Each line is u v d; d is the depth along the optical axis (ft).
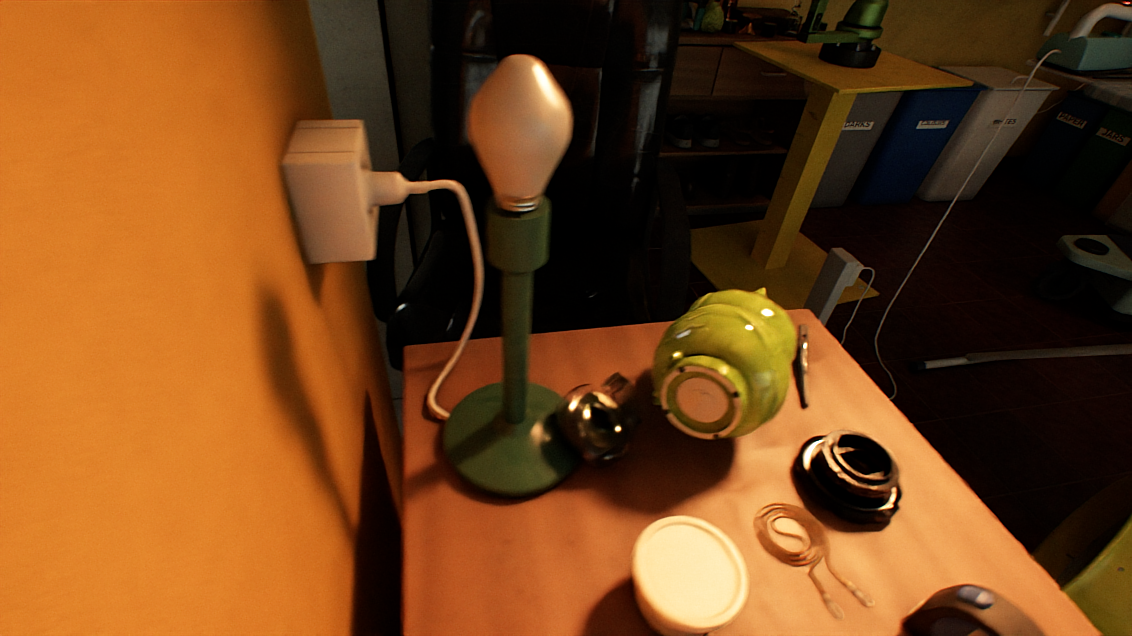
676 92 6.541
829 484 1.549
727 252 7.277
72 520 0.448
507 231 1.100
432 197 4.088
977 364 5.919
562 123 0.965
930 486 1.641
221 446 0.736
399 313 3.175
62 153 0.478
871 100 7.425
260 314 0.938
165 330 0.620
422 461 1.584
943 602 1.208
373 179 1.304
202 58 0.796
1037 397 5.583
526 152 0.956
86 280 0.493
